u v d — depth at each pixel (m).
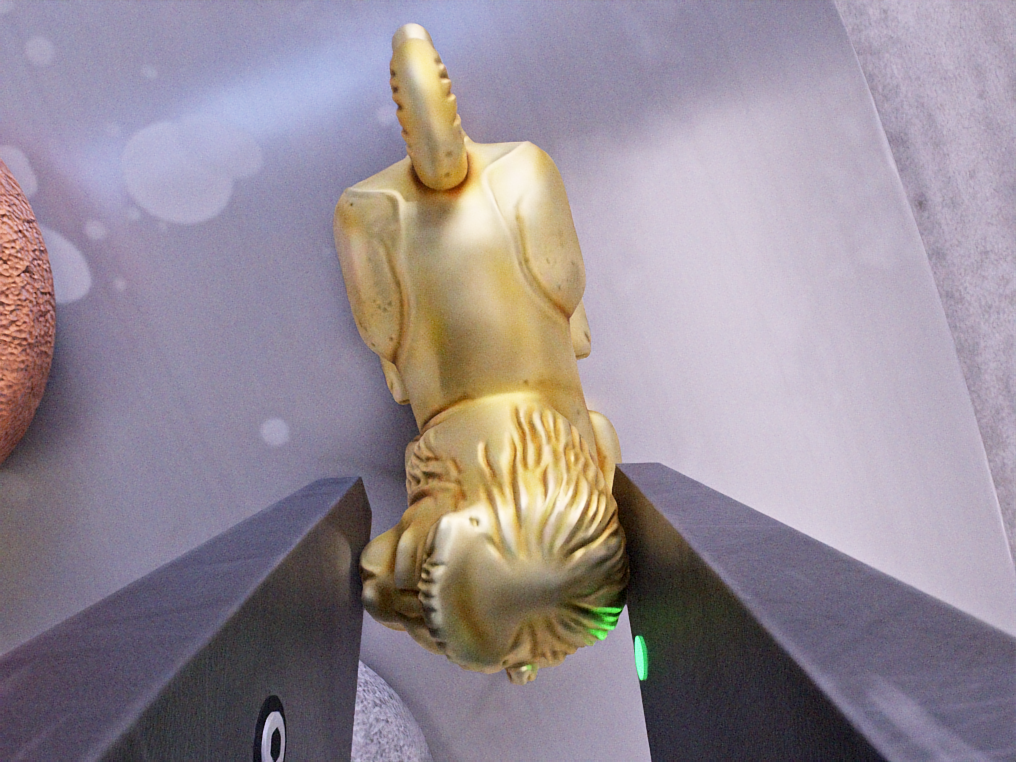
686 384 0.136
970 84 0.996
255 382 0.134
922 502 0.142
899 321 0.136
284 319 0.132
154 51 0.124
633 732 0.147
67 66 0.124
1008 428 1.080
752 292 0.134
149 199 0.128
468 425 0.100
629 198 0.131
